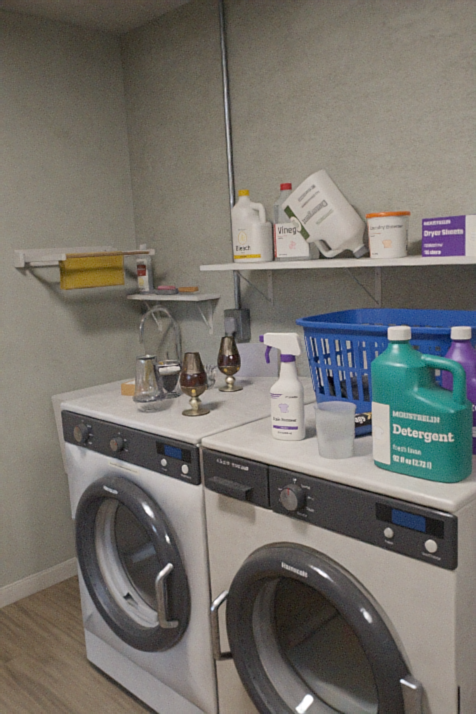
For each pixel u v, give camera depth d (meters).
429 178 1.984
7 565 2.777
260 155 2.455
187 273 2.867
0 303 2.658
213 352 2.827
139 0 2.551
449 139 1.919
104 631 2.176
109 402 2.099
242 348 2.375
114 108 2.957
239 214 2.351
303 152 2.309
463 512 1.178
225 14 2.467
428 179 1.987
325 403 1.808
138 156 2.983
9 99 2.613
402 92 2.002
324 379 1.784
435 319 1.870
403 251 1.870
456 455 1.226
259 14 2.351
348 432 1.543
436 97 1.927
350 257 2.237
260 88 2.403
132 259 3.095
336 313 1.971
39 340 2.793
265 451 1.502
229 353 2.131
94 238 2.940
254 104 2.436
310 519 1.407
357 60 2.096
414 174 2.017
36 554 2.869
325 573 1.358
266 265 2.119
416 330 1.520
